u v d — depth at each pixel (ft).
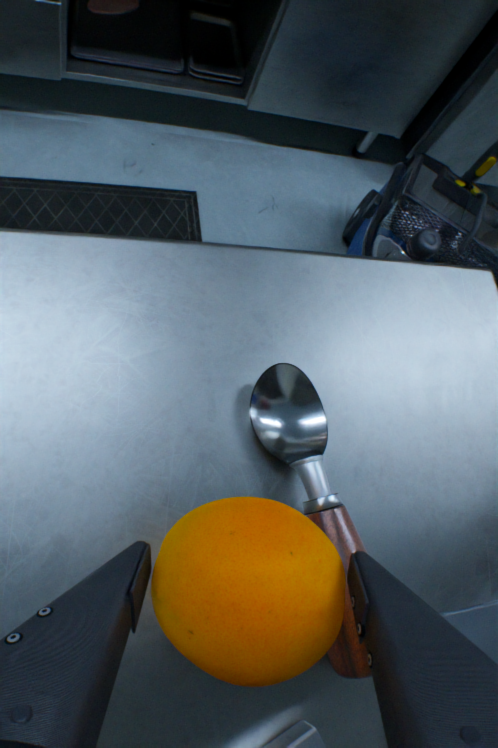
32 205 4.156
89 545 0.815
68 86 4.710
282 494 0.943
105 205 4.366
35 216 4.131
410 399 1.104
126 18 4.445
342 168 5.427
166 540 0.569
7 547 0.777
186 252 1.059
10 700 0.342
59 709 0.342
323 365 1.066
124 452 0.883
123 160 4.602
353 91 4.507
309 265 1.145
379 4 3.704
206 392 0.967
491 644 0.943
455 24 3.907
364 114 4.785
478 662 0.394
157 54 4.395
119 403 0.909
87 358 0.919
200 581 0.498
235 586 0.484
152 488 0.876
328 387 1.051
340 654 0.786
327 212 5.135
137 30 4.430
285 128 5.378
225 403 0.971
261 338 1.043
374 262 1.208
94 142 4.575
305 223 4.995
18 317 0.906
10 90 4.499
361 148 5.427
